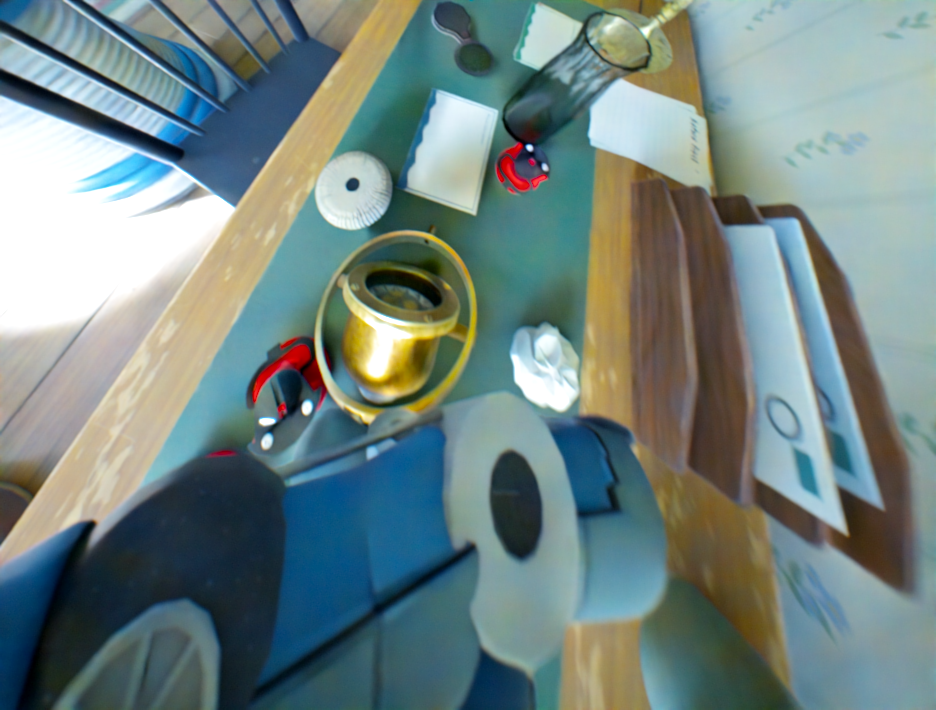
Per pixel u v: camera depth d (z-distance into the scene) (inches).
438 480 2.16
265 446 8.33
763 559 10.19
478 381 11.05
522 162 13.95
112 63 26.50
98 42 25.61
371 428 4.10
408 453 2.31
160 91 30.82
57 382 27.50
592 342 12.36
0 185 26.16
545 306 12.64
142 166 30.70
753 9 20.99
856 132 13.44
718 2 24.40
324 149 14.17
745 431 9.24
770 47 18.76
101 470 8.59
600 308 13.03
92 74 16.38
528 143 14.55
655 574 2.31
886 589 8.94
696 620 8.36
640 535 2.37
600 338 12.48
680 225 12.81
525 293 12.74
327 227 12.58
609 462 2.70
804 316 10.77
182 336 10.22
